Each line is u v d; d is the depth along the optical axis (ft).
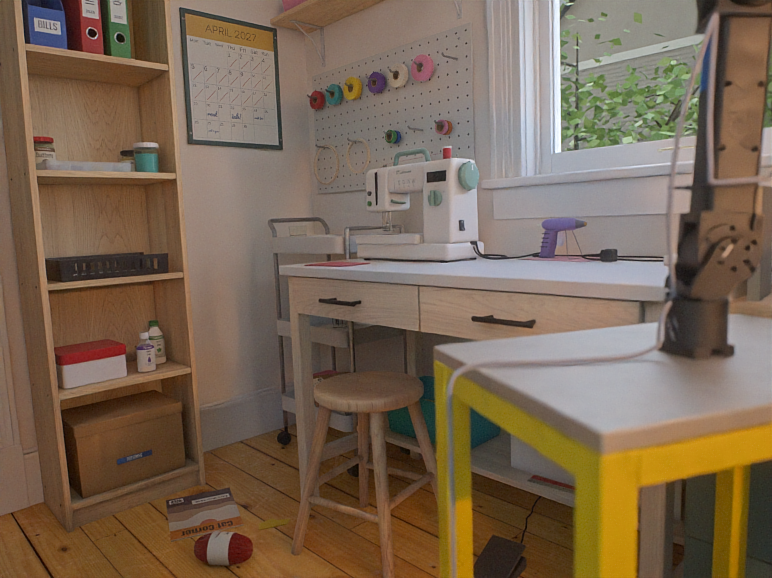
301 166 8.400
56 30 5.327
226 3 7.449
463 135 6.353
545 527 5.393
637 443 1.312
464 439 2.206
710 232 1.841
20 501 6.064
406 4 6.841
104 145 6.438
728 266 1.818
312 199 8.565
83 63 5.610
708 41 1.881
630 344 2.139
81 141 6.272
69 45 5.729
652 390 1.574
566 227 5.014
